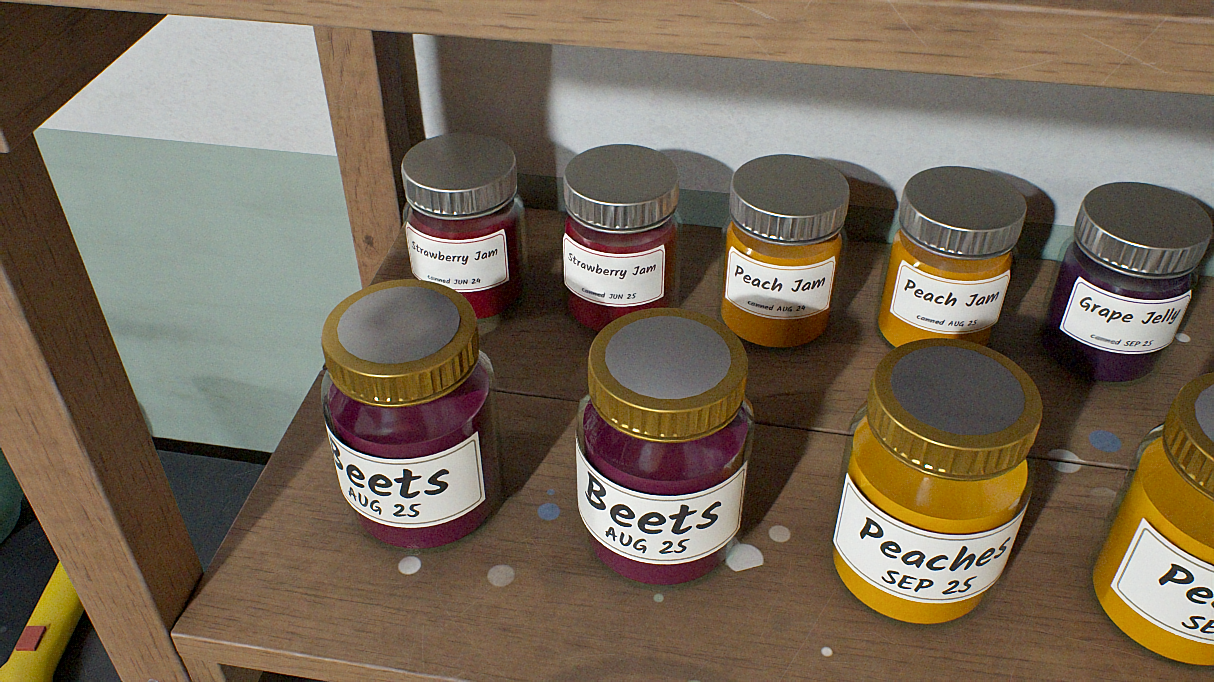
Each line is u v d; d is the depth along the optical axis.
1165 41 0.249
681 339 0.472
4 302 0.375
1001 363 0.465
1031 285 0.694
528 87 0.716
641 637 0.497
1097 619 0.504
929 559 0.462
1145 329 0.589
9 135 0.334
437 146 0.640
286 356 0.921
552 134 0.735
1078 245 0.594
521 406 0.612
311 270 0.853
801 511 0.553
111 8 0.294
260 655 0.497
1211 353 0.644
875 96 0.676
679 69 0.688
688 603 0.511
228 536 0.543
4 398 0.409
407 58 0.718
